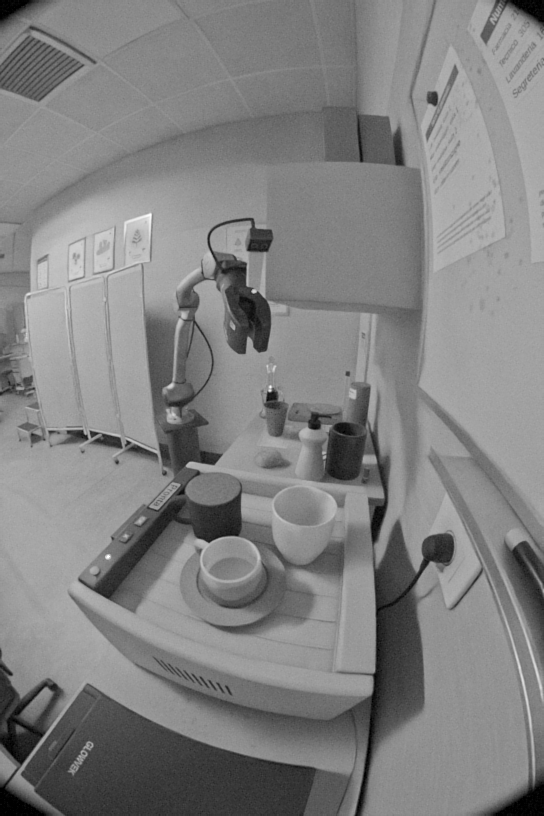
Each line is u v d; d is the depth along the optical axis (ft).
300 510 1.311
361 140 1.406
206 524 1.208
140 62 1.875
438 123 0.643
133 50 1.492
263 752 0.555
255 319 1.448
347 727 0.666
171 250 6.065
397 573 1.296
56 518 4.752
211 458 7.770
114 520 5.088
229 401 7.014
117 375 6.745
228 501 1.198
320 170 1.276
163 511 1.326
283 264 1.543
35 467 6.540
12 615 2.211
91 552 4.104
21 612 2.354
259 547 1.208
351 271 1.459
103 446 8.329
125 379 6.581
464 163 0.580
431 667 0.564
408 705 0.542
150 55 1.759
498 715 0.169
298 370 6.301
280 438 2.829
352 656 0.609
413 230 1.273
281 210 1.427
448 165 0.708
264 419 3.354
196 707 0.785
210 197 5.392
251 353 6.452
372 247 1.377
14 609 2.335
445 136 0.635
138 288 5.421
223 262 1.771
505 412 0.565
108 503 5.602
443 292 1.022
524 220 0.384
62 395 7.427
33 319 6.415
